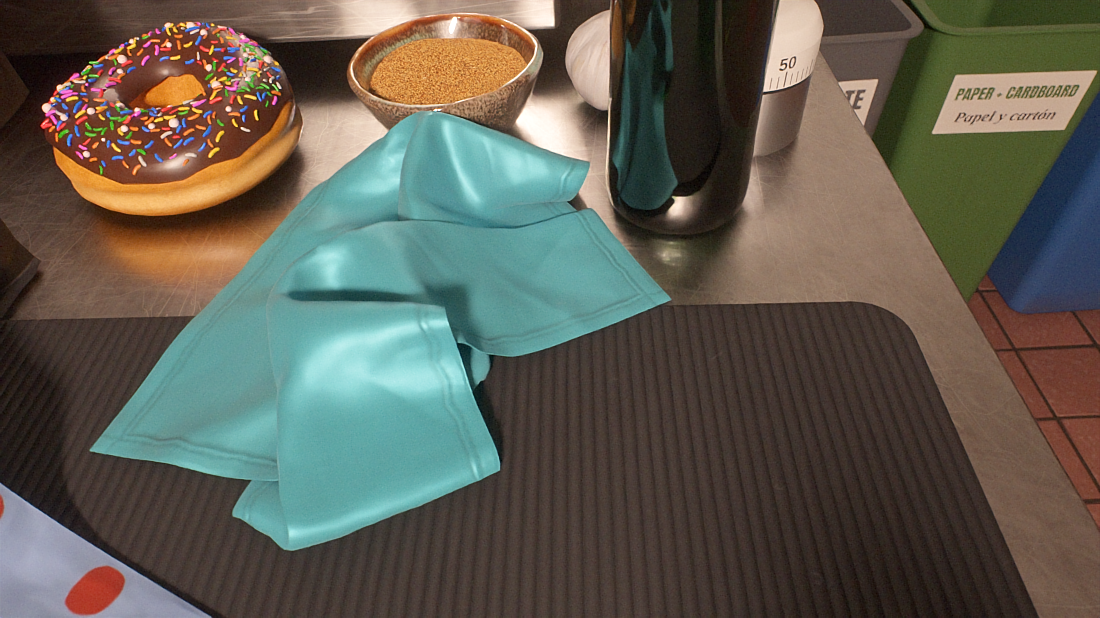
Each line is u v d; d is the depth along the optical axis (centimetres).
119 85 31.5
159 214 30.5
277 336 22.5
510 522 20.7
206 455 22.3
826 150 33.3
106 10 36.4
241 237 30.5
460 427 21.9
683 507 20.9
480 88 32.3
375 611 19.1
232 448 22.5
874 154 32.9
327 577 19.8
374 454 21.0
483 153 29.5
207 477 22.1
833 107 35.7
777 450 22.1
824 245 28.9
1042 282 137.6
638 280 27.3
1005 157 114.9
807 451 22.0
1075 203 124.7
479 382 24.3
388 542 20.5
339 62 40.7
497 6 37.0
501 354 24.1
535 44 33.4
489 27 35.7
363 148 34.7
